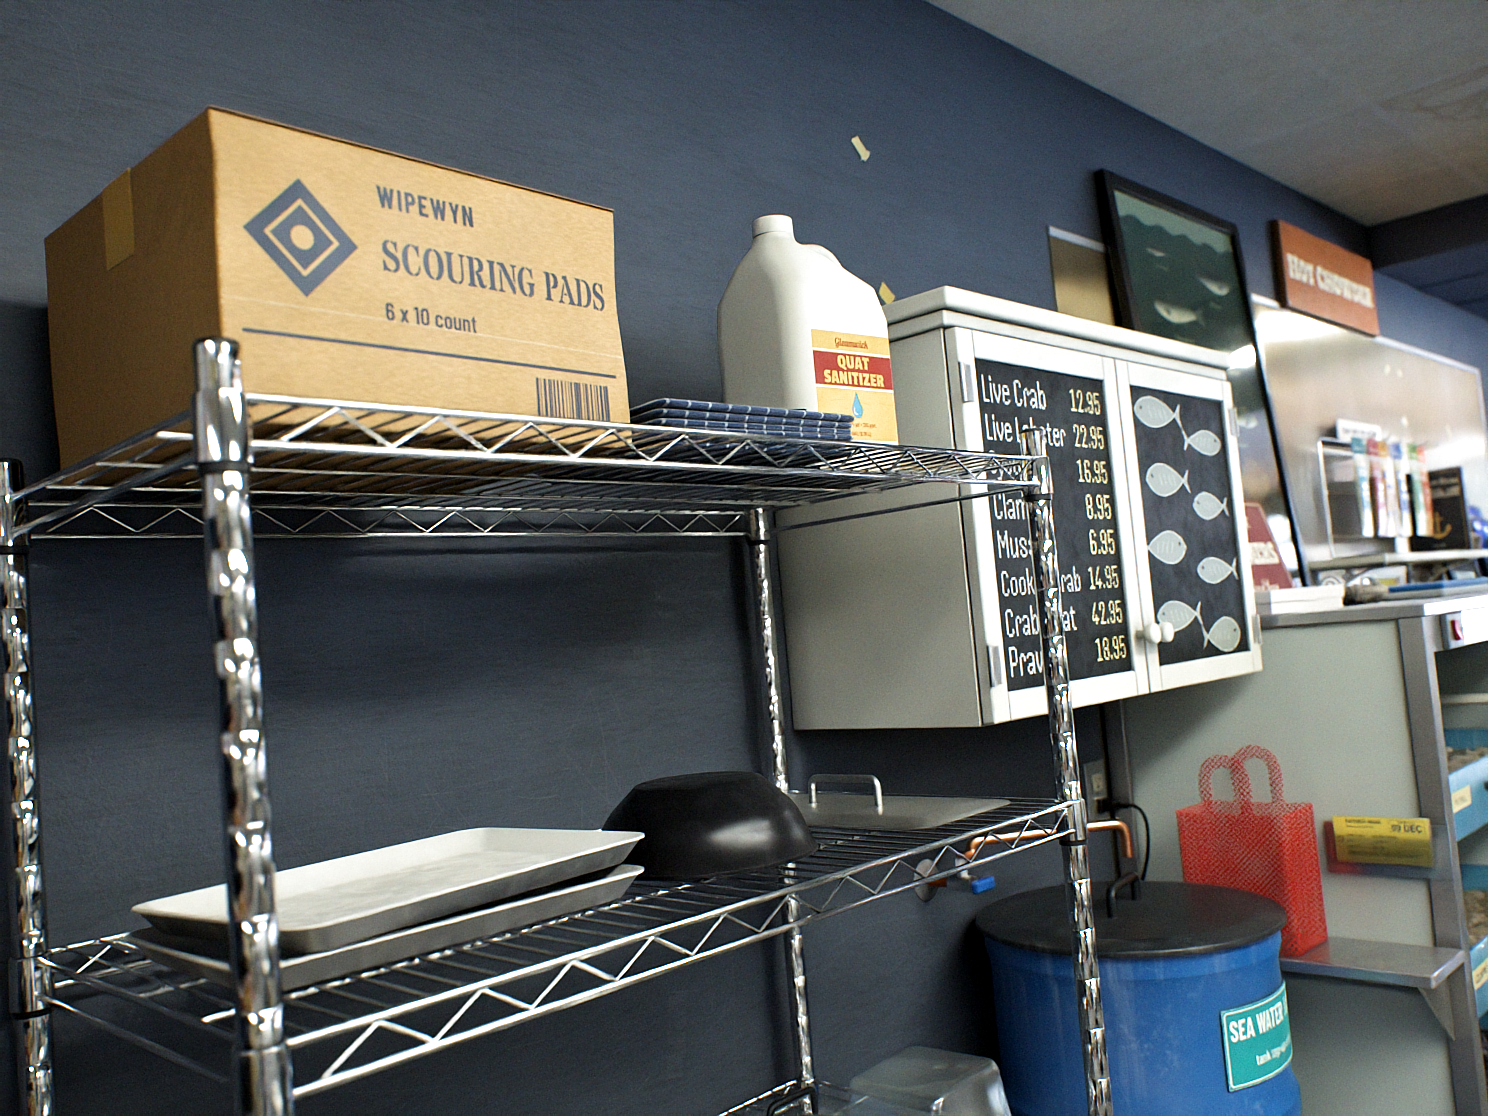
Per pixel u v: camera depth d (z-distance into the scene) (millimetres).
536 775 1355
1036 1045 1665
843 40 1892
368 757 1217
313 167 828
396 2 1331
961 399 1456
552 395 957
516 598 1360
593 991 819
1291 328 3088
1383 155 3014
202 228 789
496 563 1346
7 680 960
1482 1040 2461
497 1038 1286
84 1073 1011
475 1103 1260
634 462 893
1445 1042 1849
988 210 2138
